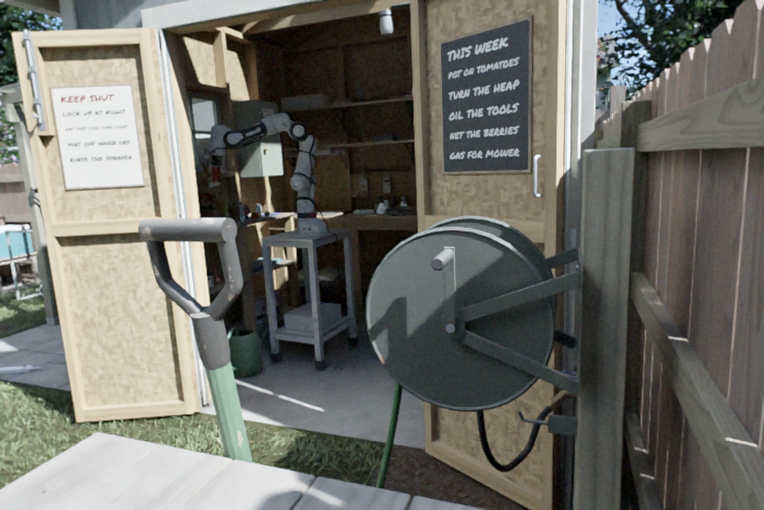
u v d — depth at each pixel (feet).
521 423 5.854
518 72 5.173
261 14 7.190
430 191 6.381
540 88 5.039
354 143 14.223
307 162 10.207
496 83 5.389
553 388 5.315
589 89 5.757
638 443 5.420
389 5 11.025
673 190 4.235
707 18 31.641
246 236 11.080
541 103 5.055
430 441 6.925
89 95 7.616
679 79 4.086
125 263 8.110
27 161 13.462
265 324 11.993
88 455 2.451
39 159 7.633
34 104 7.493
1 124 26.365
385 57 13.461
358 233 12.836
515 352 3.391
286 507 2.006
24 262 20.983
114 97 7.643
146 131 7.777
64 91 7.584
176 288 2.195
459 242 3.458
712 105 2.688
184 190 8.205
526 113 5.175
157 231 2.071
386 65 13.491
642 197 5.600
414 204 13.619
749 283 2.476
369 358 10.734
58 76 7.562
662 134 4.060
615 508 3.529
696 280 3.440
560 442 5.517
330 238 10.329
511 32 5.164
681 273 3.900
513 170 5.396
